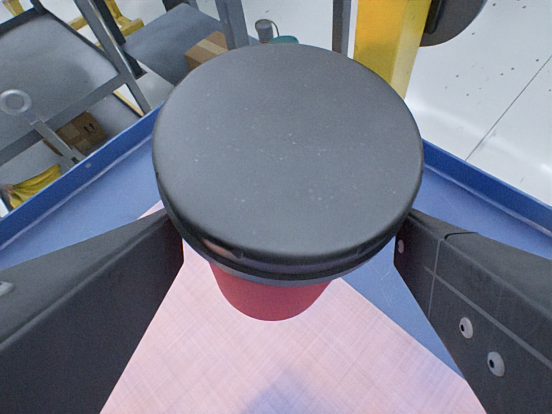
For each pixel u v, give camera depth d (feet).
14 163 4.633
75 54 3.901
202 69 0.302
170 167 0.250
